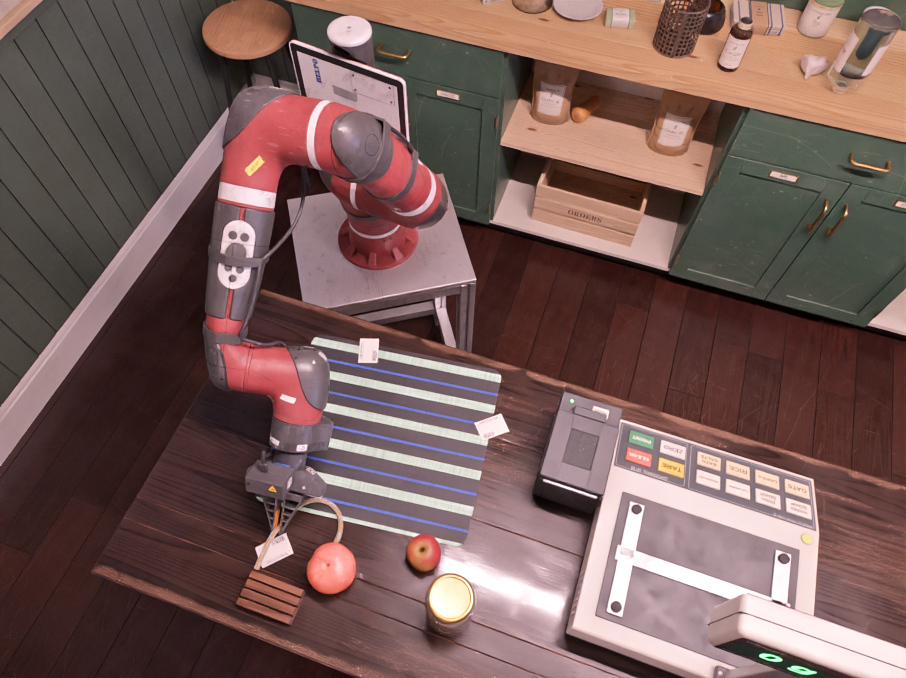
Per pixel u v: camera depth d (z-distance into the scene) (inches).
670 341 98.71
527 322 100.15
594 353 97.58
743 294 98.31
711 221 88.68
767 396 94.35
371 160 40.43
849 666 27.38
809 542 44.42
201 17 100.73
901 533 48.76
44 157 80.89
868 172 75.16
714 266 95.87
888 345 98.69
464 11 79.01
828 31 77.58
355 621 45.42
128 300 101.49
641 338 98.92
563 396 49.12
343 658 44.28
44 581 81.14
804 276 91.72
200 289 102.60
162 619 79.08
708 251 93.80
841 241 84.70
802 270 90.55
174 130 102.26
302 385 44.21
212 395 53.77
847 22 78.42
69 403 92.88
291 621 45.01
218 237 41.54
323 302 65.40
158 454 89.27
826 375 96.11
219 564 47.21
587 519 49.02
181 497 49.59
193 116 105.66
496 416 52.97
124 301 101.38
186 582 46.60
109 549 47.68
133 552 47.59
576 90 95.75
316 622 45.37
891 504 49.82
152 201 102.17
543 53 75.82
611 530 44.80
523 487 50.18
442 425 52.56
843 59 68.69
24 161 78.56
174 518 48.81
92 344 97.59
